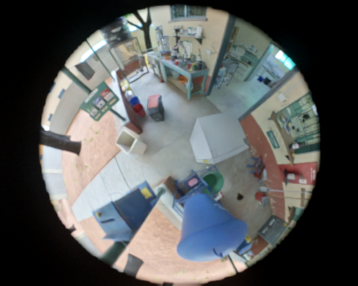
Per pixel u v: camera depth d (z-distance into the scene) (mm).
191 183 684
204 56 866
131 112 1520
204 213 311
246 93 1851
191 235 186
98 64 1411
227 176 1371
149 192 460
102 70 1887
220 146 650
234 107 1703
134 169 1459
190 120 1637
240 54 1221
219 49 564
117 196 1317
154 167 1462
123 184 1387
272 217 780
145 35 1193
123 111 1098
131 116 1355
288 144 440
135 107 1519
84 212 1024
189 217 337
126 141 1312
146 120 1677
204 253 128
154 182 1400
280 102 396
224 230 170
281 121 509
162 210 1264
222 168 1411
